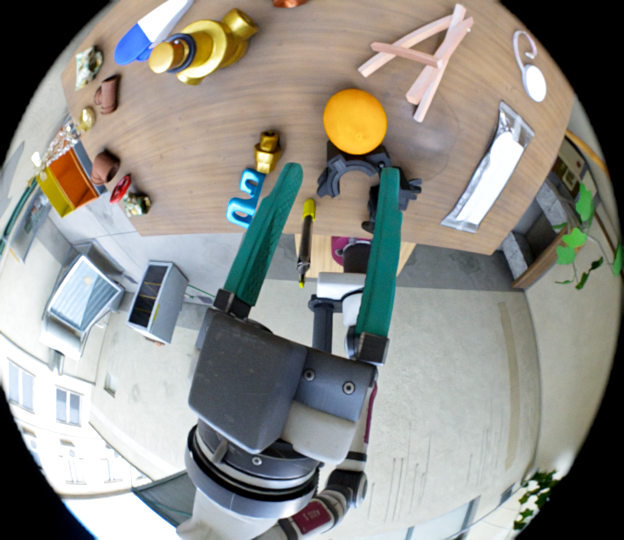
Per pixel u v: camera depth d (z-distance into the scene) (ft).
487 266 4.107
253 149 0.670
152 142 0.625
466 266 4.132
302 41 0.357
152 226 1.129
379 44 0.313
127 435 6.060
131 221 1.077
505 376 2.627
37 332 2.851
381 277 0.274
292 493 0.167
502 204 0.688
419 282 3.975
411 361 3.184
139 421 6.719
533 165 0.410
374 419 2.746
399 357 3.245
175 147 0.673
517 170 0.492
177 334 9.456
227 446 0.168
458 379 2.870
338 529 1.660
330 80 0.471
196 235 5.401
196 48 0.201
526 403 2.059
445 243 1.044
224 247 5.822
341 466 0.810
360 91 0.398
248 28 0.245
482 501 1.124
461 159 0.595
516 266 3.398
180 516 1.929
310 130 0.641
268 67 0.437
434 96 0.426
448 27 0.172
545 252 2.210
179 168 0.772
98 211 4.268
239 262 0.351
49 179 1.121
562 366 1.405
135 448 5.766
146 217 1.051
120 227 5.065
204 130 0.627
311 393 0.212
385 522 1.617
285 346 0.171
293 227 1.098
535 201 2.487
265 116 0.597
